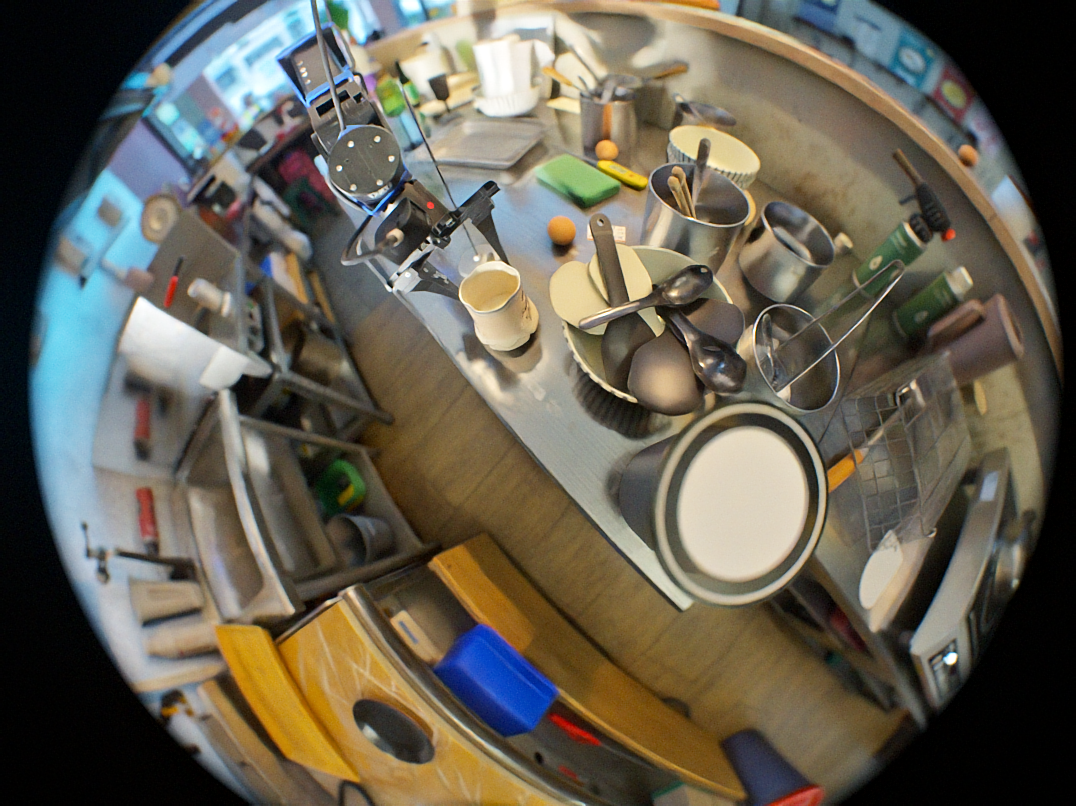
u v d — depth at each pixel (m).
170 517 0.356
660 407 0.244
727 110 0.396
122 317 0.324
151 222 0.443
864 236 0.336
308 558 0.467
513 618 0.597
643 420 0.337
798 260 0.278
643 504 0.181
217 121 0.848
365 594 0.327
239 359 0.498
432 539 1.052
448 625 0.527
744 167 0.356
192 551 0.334
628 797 0.248
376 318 1.445
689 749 0.378
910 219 0.193
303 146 1.651
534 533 1.026
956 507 0.177
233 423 0.464
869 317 0.332
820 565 0.246
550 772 0.198
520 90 0.533
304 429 1.058
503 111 0.568
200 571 0.317
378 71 0.971
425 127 0.691
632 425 0.336
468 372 0.383
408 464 1.166
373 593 0.355
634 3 0.271
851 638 0.300
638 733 0.393
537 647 0.548
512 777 0.175
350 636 0.269
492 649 0.442
